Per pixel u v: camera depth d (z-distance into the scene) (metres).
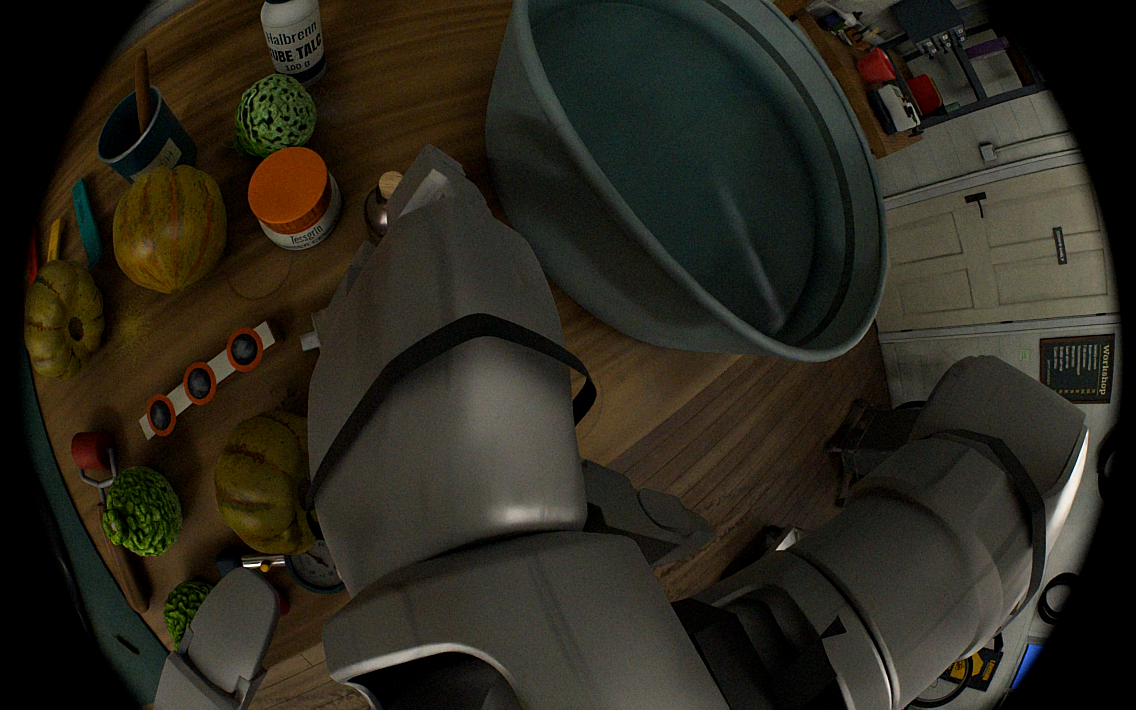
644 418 0.365
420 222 0.076
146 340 0.187
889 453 1.541
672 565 1.454
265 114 0.178
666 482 1.444
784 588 0.064
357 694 0.916
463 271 0.063
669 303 0.229
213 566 0.200
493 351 0.059
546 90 0.166
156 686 0.130
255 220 0.230
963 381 0.085
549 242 0.272
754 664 0.052
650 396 0.369
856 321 0.304
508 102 0.212
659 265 0.192
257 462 0.165
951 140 1.224
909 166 1.553
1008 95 0.549
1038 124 0.646
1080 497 0.859
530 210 0.262
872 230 0.348
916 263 1.821
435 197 0.104
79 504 0.133
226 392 0.220
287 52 0.186
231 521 0.151
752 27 0.331
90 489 0.144
